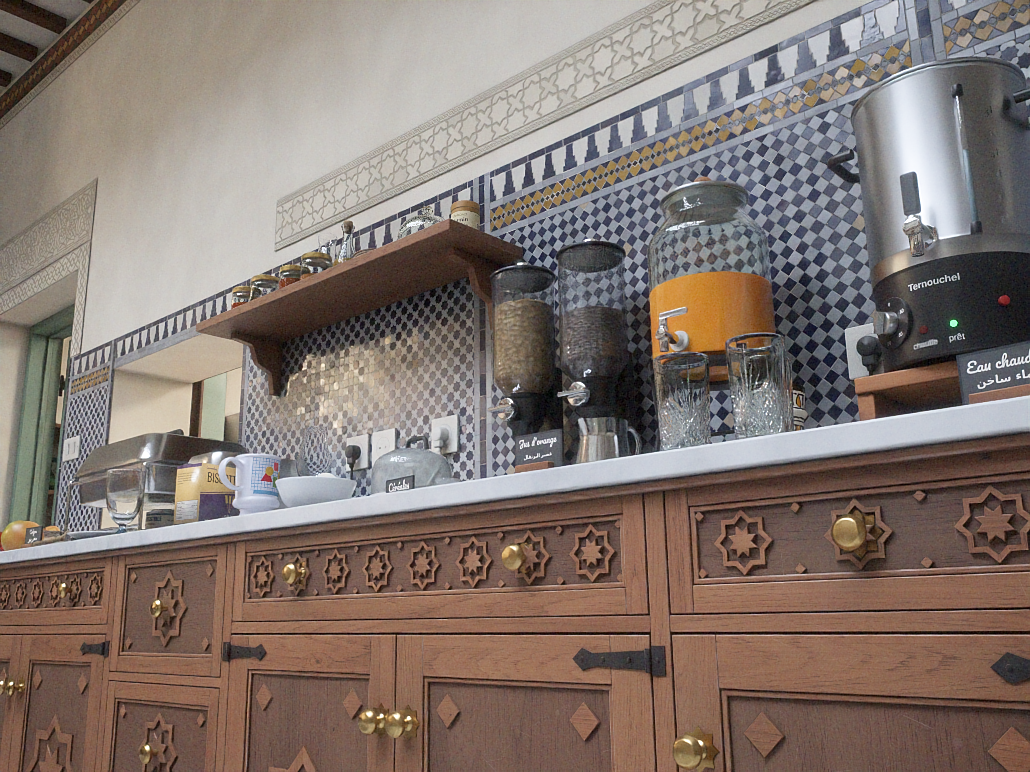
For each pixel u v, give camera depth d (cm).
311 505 149.9
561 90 205.0
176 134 332.7
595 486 112.5
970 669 83.3
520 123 212.2
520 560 118.6
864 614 90.5
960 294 115.4
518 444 131.7
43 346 441.9
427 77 238.9
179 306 309.8
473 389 208.3
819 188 159.2
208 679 165.8
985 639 82.9
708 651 100.9
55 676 208.9
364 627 139.7
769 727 95.3
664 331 137.9
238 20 314.8
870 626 89.9
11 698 220.9
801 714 93.7
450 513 129.5
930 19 150.8
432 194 229.8
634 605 108.2
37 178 422.4
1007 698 81.0
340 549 147.8
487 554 125.7
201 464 182.6
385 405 228.3
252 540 163.5
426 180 231.8
